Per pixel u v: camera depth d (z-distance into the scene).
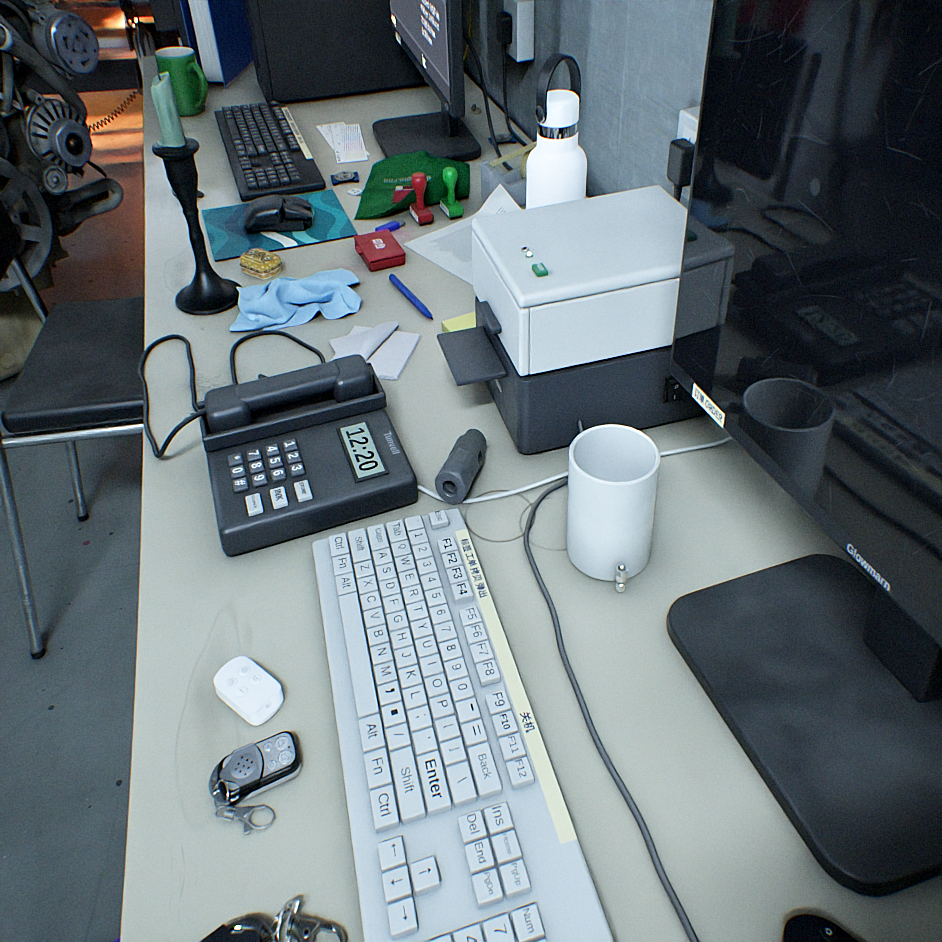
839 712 0.639
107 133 4.315
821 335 0.593
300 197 1.485
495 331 0.893
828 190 0.564
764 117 0.612
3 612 1.900
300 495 0.812
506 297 0.855
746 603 0.721
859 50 0.524
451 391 1.015
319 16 1.822
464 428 0.956
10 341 2.569
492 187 1.399
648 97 1.244
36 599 1.924
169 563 0.809
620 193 0.985
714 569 0.773
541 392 0.868
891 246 0.524
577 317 0.836
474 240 0.953
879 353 0.547
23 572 1.694
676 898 0.550
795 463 0.646
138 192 3.741
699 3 1.089
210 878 0.579
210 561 0.808
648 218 0.929
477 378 0.892
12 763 1.614
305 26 1.822
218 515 0.805
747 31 0.616
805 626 0.701
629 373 0.887
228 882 0.576
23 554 1.680
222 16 1.961
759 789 0.610
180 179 1.114
